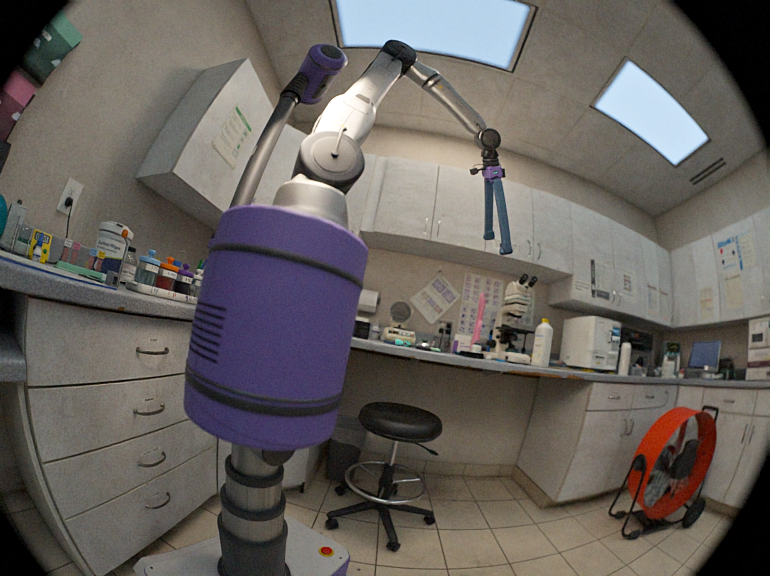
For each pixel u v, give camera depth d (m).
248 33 0.949
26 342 0.148
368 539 0.837
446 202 1.515
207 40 0.715
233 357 0.307
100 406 0.324
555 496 0.966
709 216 0.834
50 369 0.202
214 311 0.320
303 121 2.046
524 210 1.479
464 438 1.608
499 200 0.810
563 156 1.679
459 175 1.538
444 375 1.684
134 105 0.564
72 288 0.249
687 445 0.450
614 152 1.312
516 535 0.820
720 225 0.695
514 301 1.276
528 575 0.508
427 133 1.963
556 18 0.551
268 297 0.322
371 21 0.970
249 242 0.326
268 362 0.316
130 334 0.429
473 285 1.755
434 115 1.745
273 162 1.344
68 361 0.250
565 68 0.873
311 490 1.168
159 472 0.484
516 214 1.478
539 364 1.108
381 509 0.961
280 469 0.432
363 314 1.776
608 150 1.333
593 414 1.004
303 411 0.338
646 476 0.563
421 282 1.783
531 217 1.470
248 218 0.333
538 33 0.721
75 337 0.272
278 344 0.323
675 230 1.383
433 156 1.923
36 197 0.282
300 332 0.338
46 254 0.288
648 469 0.574
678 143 0.737
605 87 0.828
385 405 1.156
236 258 0.325
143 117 0.645
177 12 0.416
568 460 1.008
